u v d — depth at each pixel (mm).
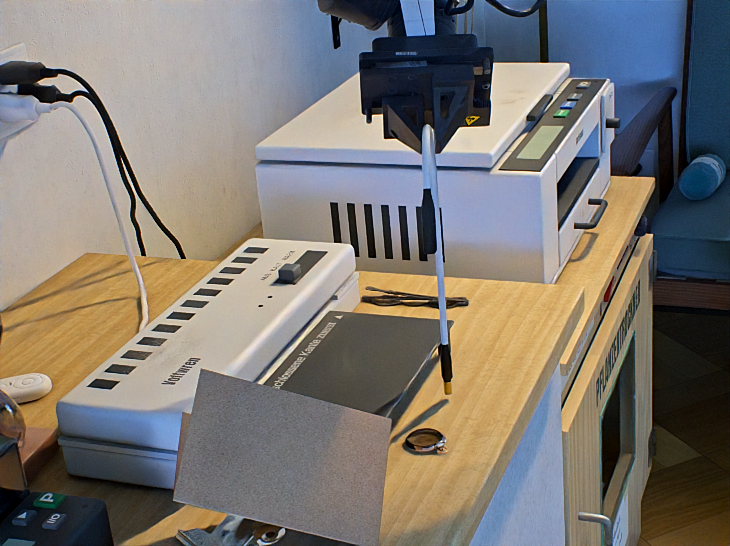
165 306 1317
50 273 1426
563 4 2917
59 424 989
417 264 1507
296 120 1614
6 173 1340
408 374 1056
